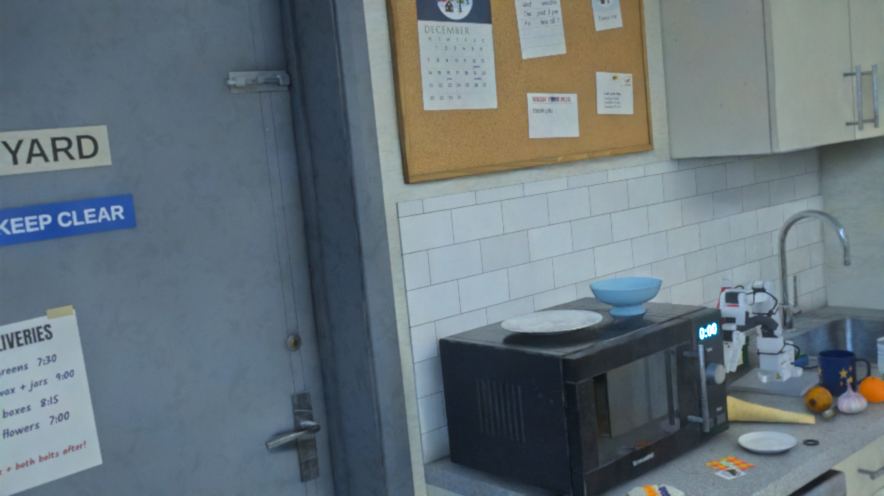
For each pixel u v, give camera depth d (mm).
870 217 2972
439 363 1991
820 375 2171
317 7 1832
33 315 1605
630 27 2376
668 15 2458
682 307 1969
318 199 1926
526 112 2135
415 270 1942
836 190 3040
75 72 1643
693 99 2440
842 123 2498
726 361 2039
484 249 2070
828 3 2435
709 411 1912
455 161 1997
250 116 1870
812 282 3031
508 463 1799
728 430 1997
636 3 2390
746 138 2345
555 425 1692
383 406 1889
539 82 2161
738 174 2733
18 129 1583
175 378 1777
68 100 1636
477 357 1821
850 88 2524
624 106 2363
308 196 1930
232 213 1849
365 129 1840
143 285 1732
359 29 1826
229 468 1856
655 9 2469
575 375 1639
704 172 2619
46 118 1613
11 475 1587
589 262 2304
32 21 1594
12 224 1577
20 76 1583
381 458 1903
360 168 1837
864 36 2571
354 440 1958
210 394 1826
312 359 1978
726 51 2351
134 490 1729
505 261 2114
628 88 2372
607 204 2345
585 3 2261
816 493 1809
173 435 1777
